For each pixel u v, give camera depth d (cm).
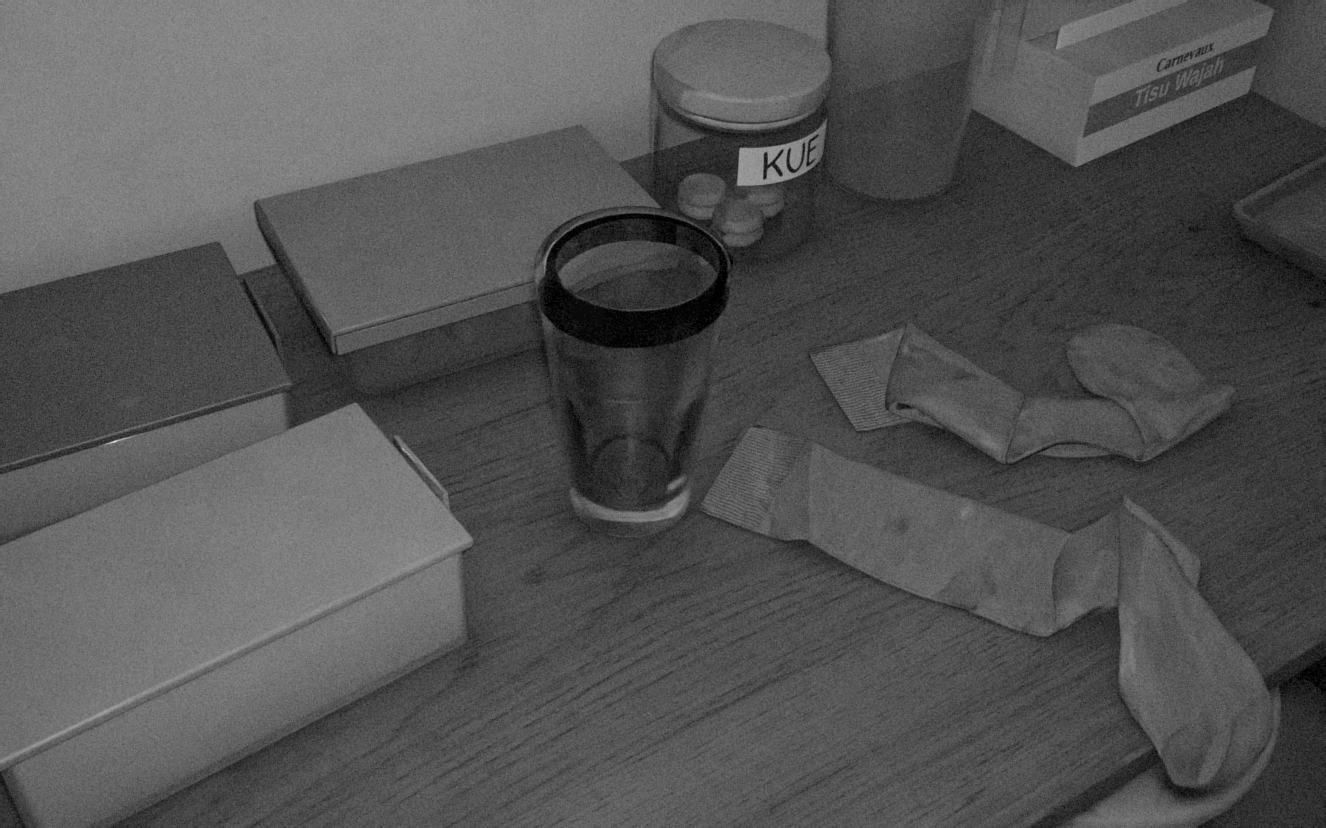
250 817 58.8
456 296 76.6
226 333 75.1
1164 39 103.3
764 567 70.8
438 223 82.0
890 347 84.8
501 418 78.8
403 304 75.8
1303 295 91.1
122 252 86.1
